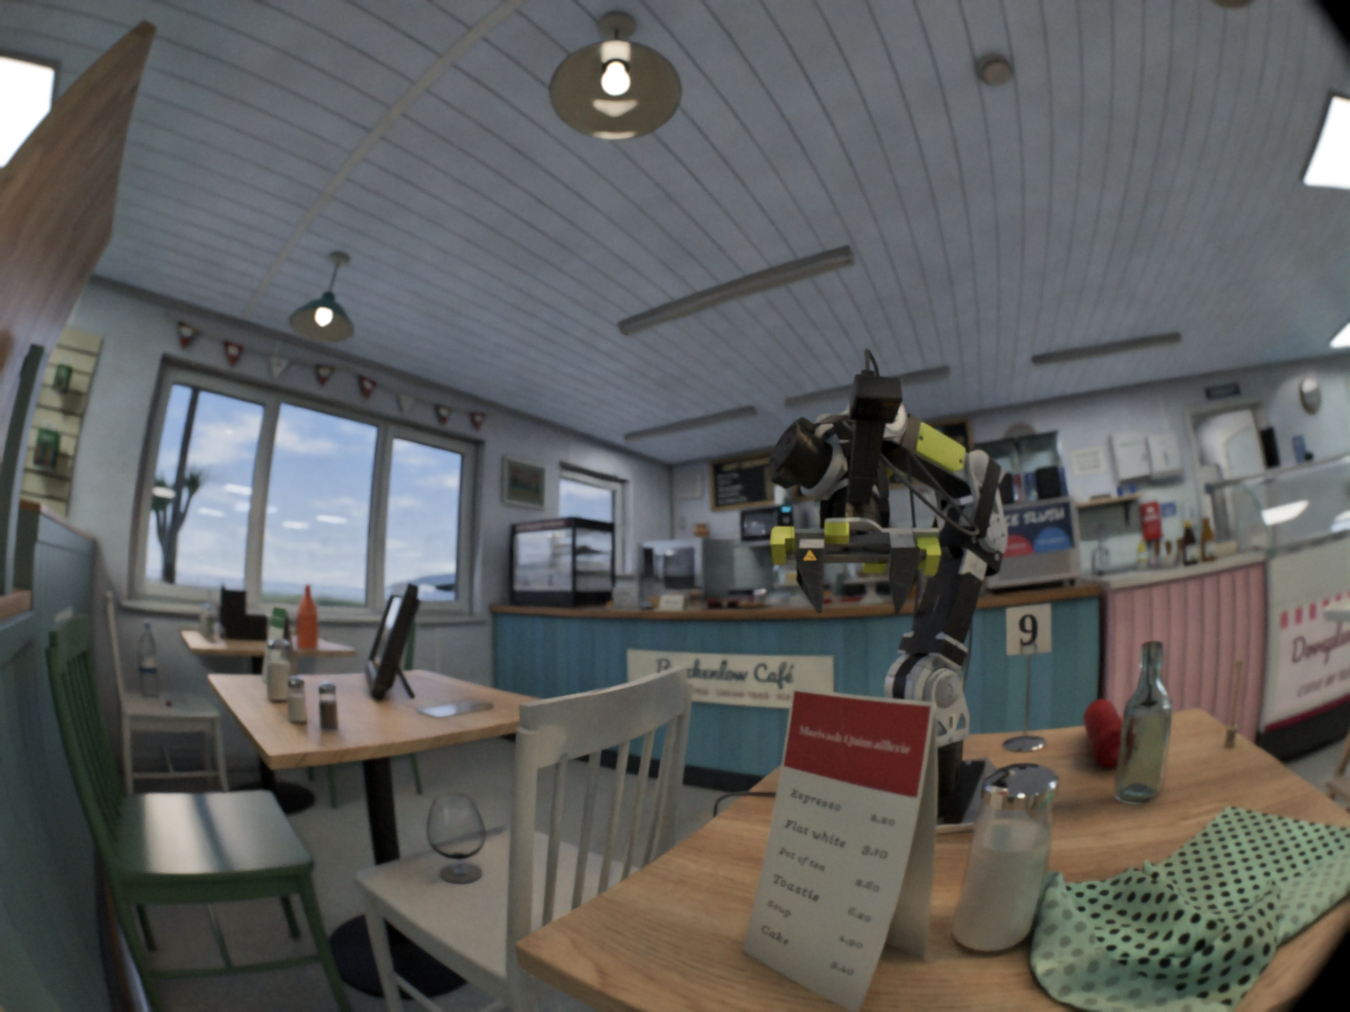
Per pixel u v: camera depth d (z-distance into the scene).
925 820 0.225
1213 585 1.052
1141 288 1.673
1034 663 1.527
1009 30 0.740
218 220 1.422
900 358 2.862
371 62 0.968
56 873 0.292
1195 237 1.167
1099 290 1.804
